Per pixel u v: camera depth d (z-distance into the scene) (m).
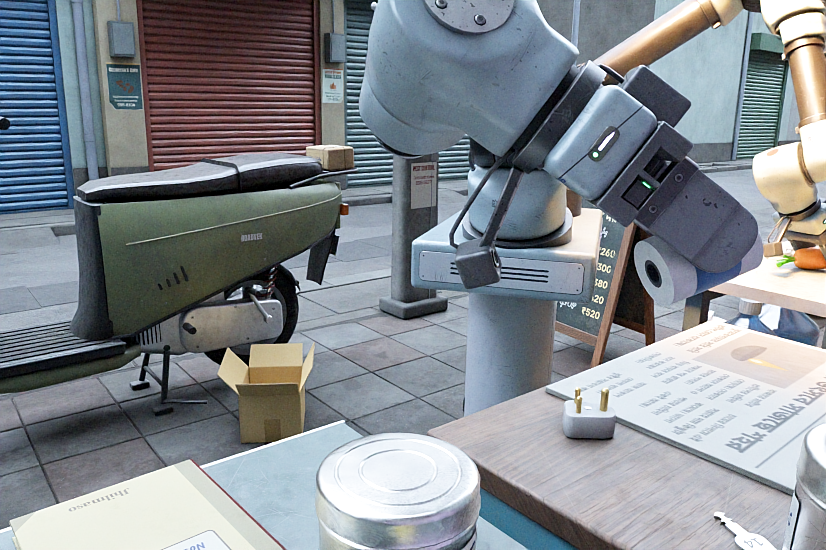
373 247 4.907
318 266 2.668
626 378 0.675
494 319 1.203
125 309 2.063
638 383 0.663
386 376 2.586
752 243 0.338
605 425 0.557
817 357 0.739
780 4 1.095
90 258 2.032
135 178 2.146
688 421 0.583
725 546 0.423
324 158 2.513
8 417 2.187
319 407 2.311
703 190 0.333
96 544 0.364
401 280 3.304
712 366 0.710
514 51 0.330
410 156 0.466
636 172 0.326
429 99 0.356
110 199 2.027
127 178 2.149
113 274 2.010
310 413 2.265
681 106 0.346
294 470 0.470
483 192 1.000
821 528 0.355
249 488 0.447
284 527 0.406
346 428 0.533
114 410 2.255
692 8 1.189
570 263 0.978
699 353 0.748
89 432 2.099
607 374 0.685
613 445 0.552
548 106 0.343
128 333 2.103
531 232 0.998
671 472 0.511
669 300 0.363
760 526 0.443
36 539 0.366
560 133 0.339
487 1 0.332
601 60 1.281
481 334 1.228
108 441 2.046
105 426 2.141
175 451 1.998
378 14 0.342
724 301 3.670
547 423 0.589
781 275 1.137
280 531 0.402
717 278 0.358
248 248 2.248
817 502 0.356
